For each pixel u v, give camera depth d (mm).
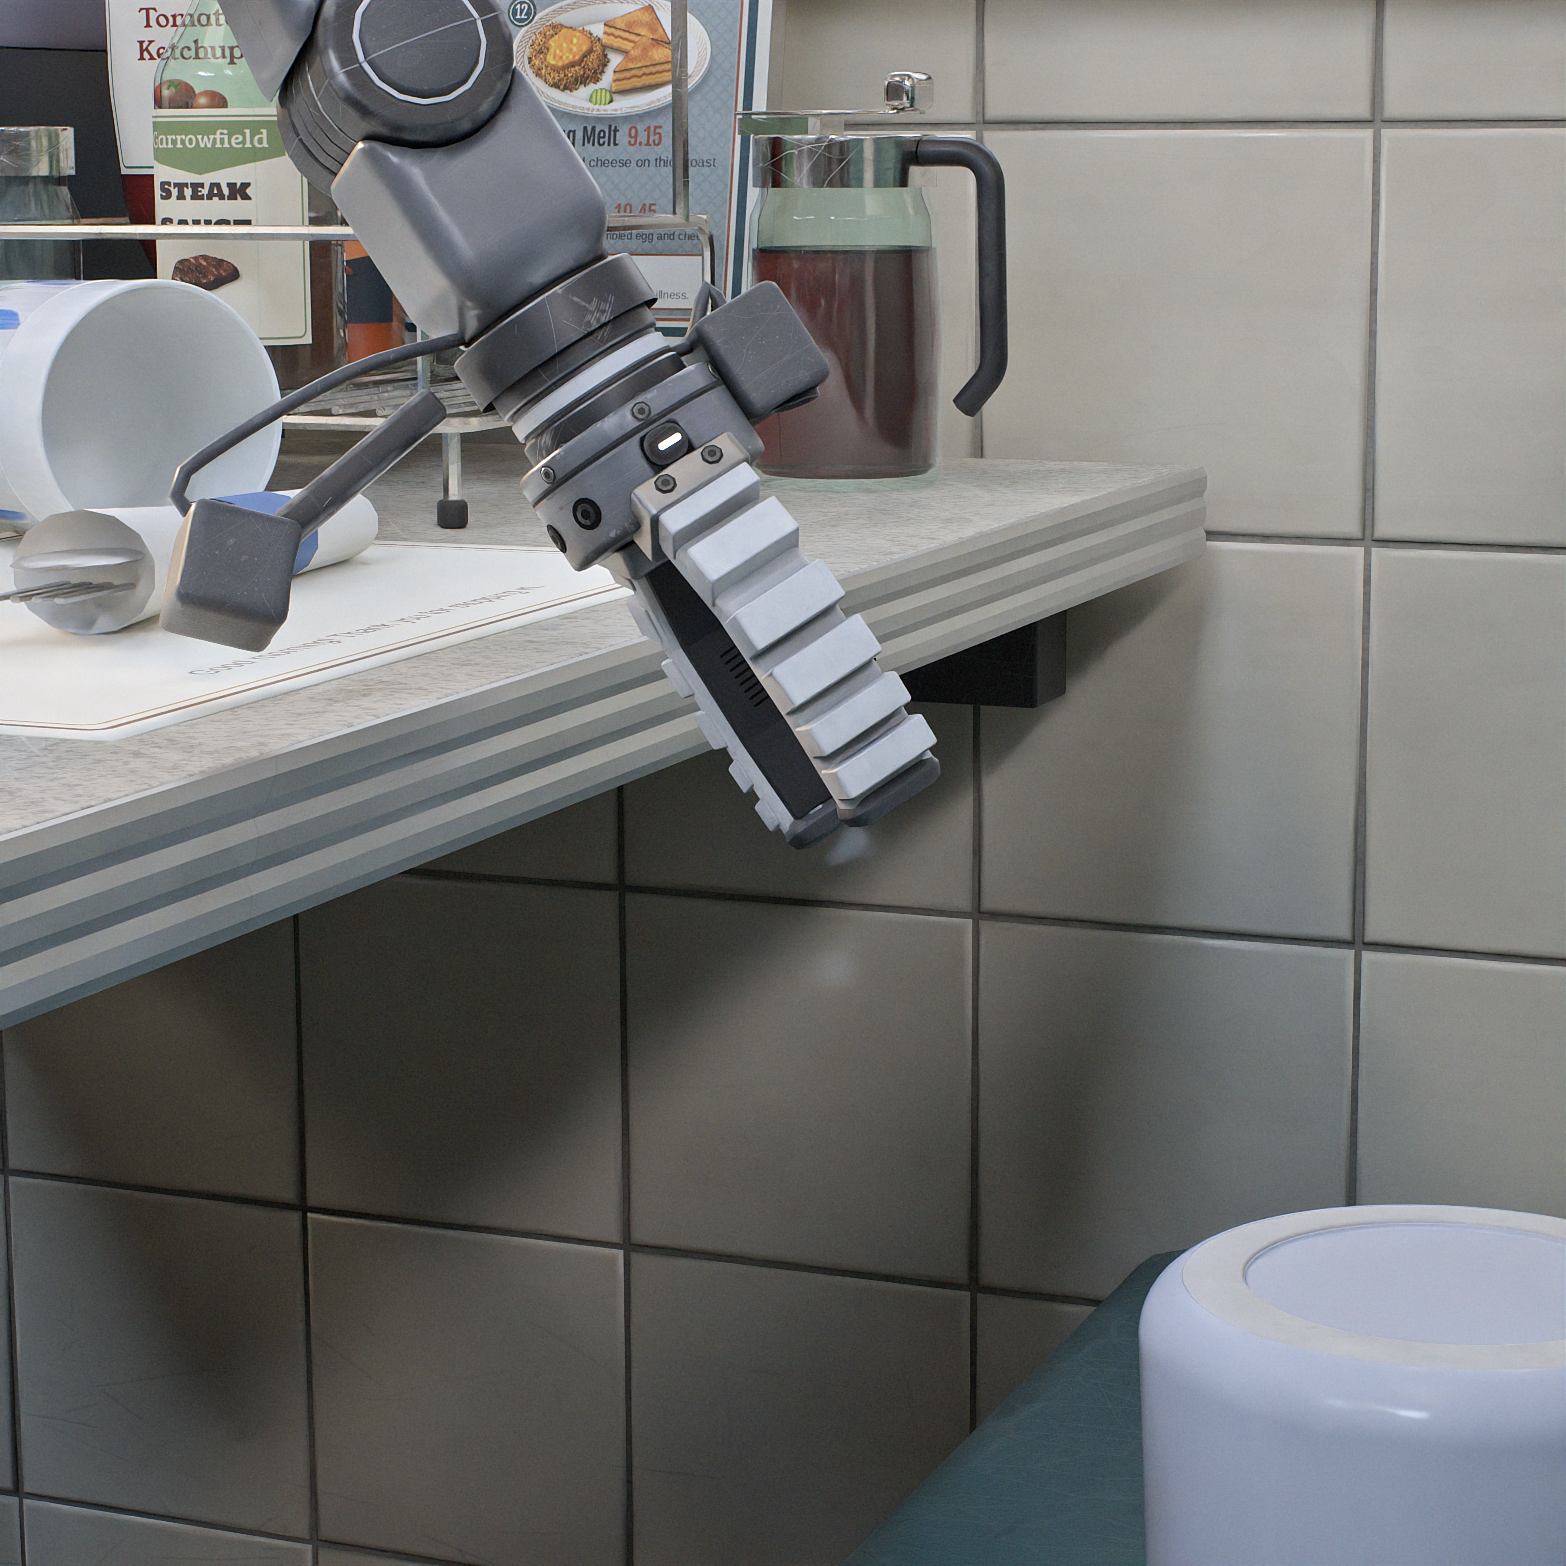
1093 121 1364
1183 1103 1414
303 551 982
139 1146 1603
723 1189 1497
